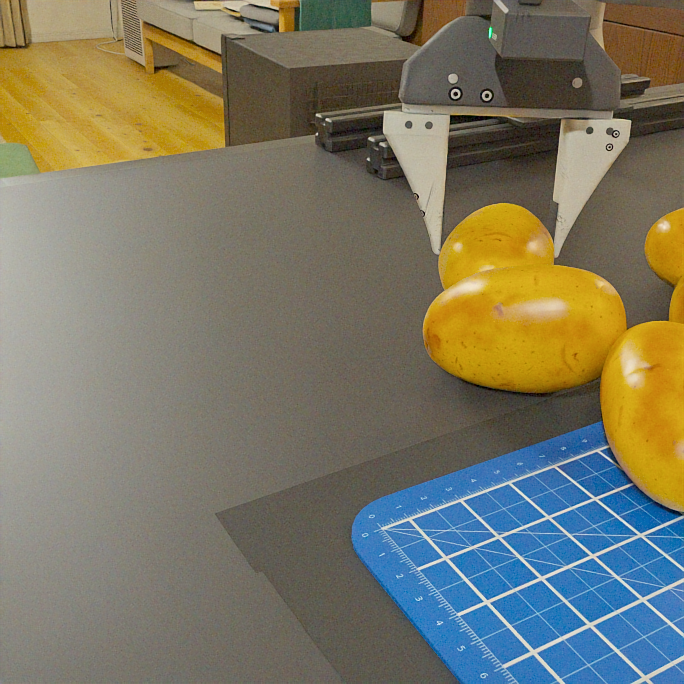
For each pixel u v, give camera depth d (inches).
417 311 20.34
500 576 12.60
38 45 203.99
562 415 16.55
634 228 25.44
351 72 83.83
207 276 21.81
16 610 11.96
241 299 20.70
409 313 20.24
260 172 29.32
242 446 15.46
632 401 13.75
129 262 22.47
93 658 11.27
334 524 13.65
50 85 167.85
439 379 17.64
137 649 11.41
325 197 27.24
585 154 20.09
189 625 11.79
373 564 12.76
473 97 19.50
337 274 22.09
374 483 14.59
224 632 11.70
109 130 140.55
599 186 28.80
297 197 27.18
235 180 28.52
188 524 13.60
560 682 10.97
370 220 25.54
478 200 27.31
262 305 20.44
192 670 11.13
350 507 14.03
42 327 19.23
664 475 13.09
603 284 15.86
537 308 15.70
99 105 154.88
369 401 16.85
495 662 11.23
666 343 14.38
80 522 13.58
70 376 17.43
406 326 19.66
